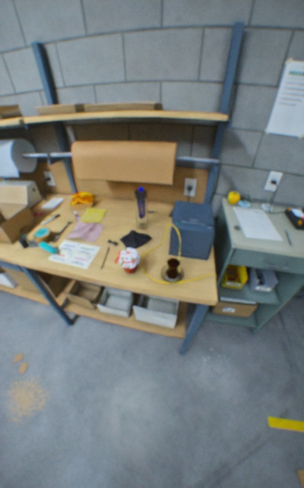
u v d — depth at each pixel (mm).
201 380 1130
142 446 870
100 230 973
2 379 1087
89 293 1409
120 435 906
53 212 1139
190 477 770
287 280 1011
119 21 655
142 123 933
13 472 757
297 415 938
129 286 701
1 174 1326
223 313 1374
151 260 808
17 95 934
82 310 1295
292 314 1477
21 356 1210
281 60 628
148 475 778
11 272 1229
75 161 906
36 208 1189
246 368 1172
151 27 651
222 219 1080
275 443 850
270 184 982
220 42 639
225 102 747
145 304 1343
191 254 797
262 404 1000
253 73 682
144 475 778
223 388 1086
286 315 1473
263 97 730
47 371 1151
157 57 720
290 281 979
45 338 1332
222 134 842
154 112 639
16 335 1333
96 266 778
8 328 1373
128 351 1288
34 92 910
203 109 825
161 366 1207
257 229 859
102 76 810
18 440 857
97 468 794
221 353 1264
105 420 959
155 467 802
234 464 799
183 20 617
